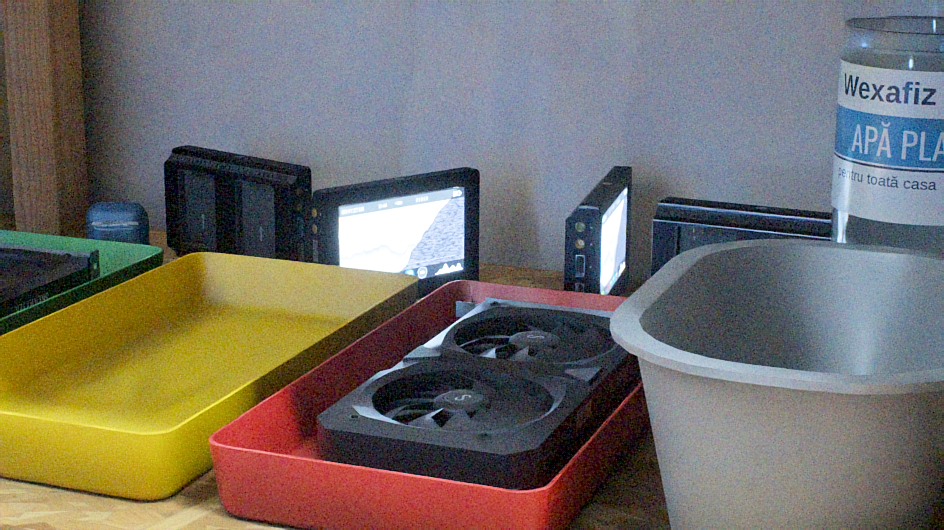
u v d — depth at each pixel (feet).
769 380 2.159
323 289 3.683
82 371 3.319
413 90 4.267
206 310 3.753
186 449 2.704
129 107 4.592
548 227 4.218
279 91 4.410
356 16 4.277
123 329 3.509
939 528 2.614
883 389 2.129
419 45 4.232
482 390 2.848
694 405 2.270
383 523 2.514
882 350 2.821
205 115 4.509
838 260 2.843
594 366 2.943
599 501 2.710
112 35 4.558
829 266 2.849
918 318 2.782
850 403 2.173
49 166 4.467
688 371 2.207
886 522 2.276
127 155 4.631
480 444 2.578
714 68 3.967
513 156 4.208
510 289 3.521
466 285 3.554
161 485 2.671
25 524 2.602
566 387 2.822
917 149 3.025
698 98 3.998
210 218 4.115
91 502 2.689
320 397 2.973
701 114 4.004
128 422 3.033
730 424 2.246
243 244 4.055
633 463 2.876
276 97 4.417
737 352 2.833
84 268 3.614
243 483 2.587
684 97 4.010
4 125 4.760
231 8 4.404
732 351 2.828
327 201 3.664
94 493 2.726
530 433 2.616
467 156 4.255
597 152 4.124
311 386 2.941
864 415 2.182
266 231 3.993
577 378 2.871
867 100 3.062
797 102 3.913
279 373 2.986
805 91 3.900
